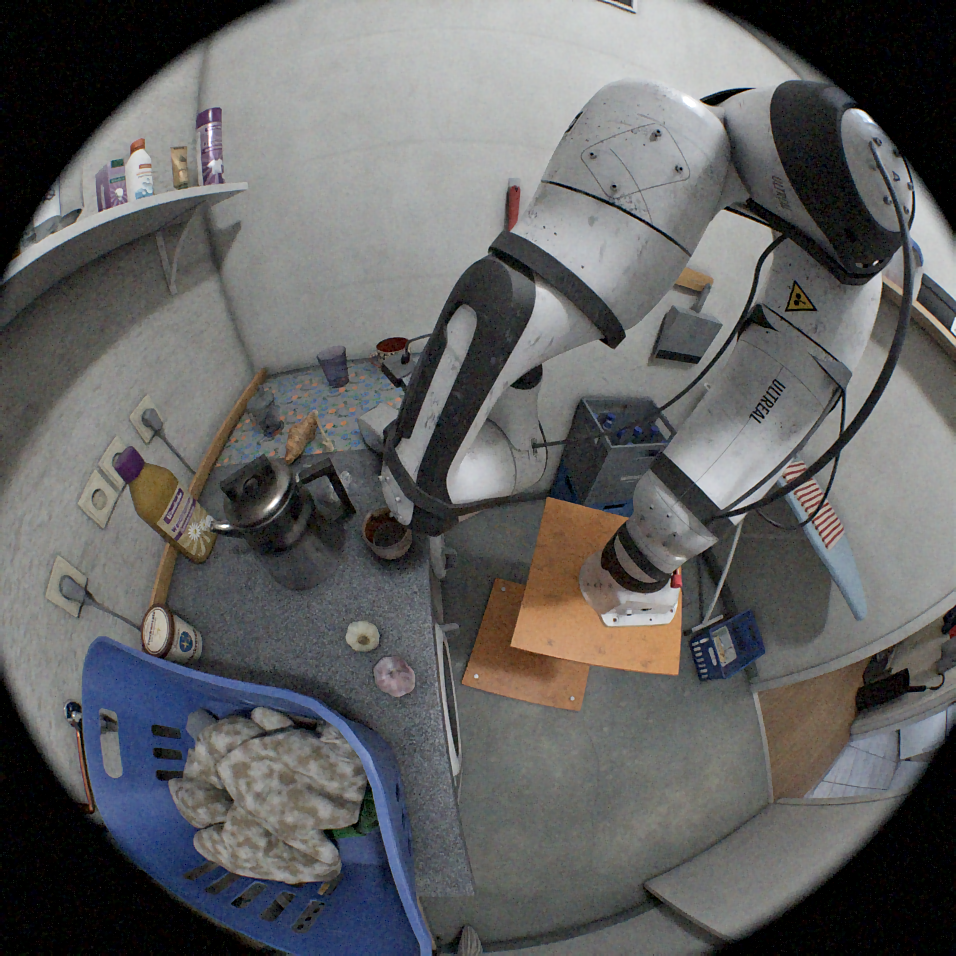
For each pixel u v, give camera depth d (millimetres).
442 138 406
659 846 465
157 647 219
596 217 109
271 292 629
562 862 493
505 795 740
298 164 365
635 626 487
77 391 154
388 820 106
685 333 859
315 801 151
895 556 329
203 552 404
